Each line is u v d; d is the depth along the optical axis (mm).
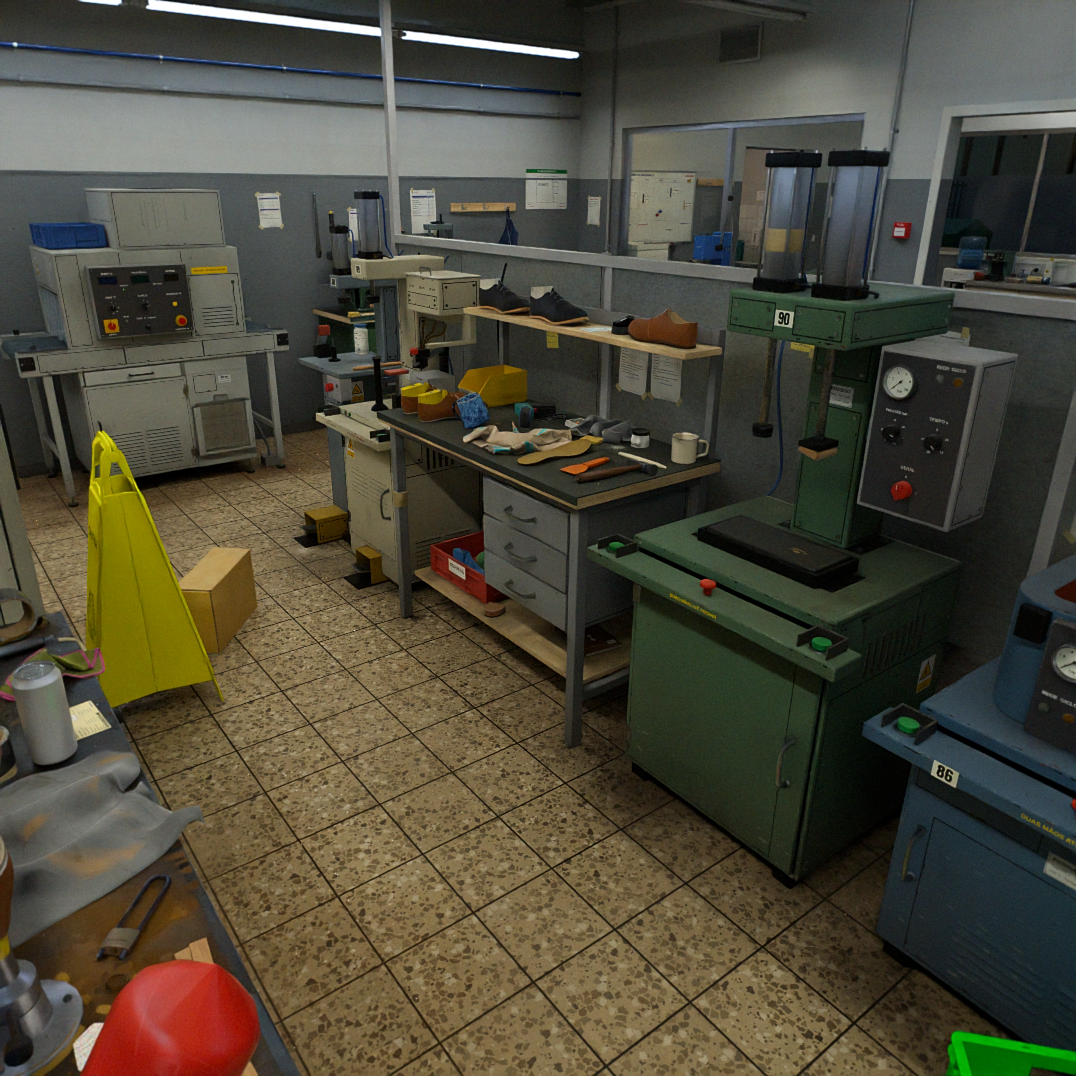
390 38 4019
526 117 6555
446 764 2671
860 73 4947
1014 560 2206
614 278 3147
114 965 980
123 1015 160
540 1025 1843
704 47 5763
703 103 5871
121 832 1145
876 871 2267
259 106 5388
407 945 2034
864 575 2104
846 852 2330
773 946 2040
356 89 5718
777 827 2150
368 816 2448
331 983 1936
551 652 2904
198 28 5055
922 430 1877
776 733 2080
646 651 2410
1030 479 2129
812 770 2038
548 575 2628
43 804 1176
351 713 2923
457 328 4089
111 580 2660
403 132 6005
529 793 2546
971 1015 1874
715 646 2183
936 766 1651
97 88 4846
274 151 5525
